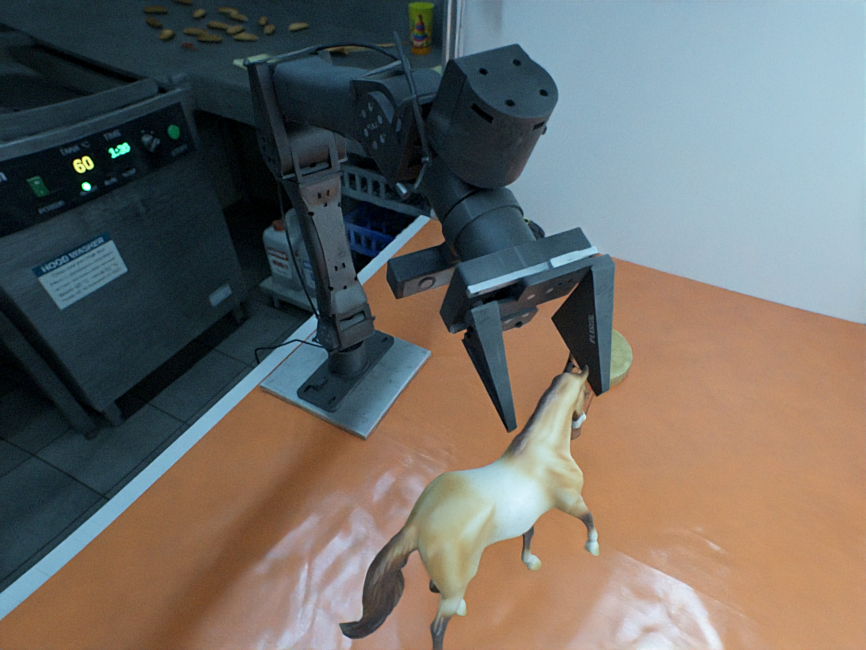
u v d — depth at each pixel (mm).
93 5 1880
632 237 1068
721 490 727
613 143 972
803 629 614
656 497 717
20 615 615
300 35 1822
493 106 306
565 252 354
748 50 808
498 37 957
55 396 1509
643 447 774
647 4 828
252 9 2029
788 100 822
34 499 1532
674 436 789
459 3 930
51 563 653
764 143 865
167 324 1691
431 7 1614
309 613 606
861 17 757
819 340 941
